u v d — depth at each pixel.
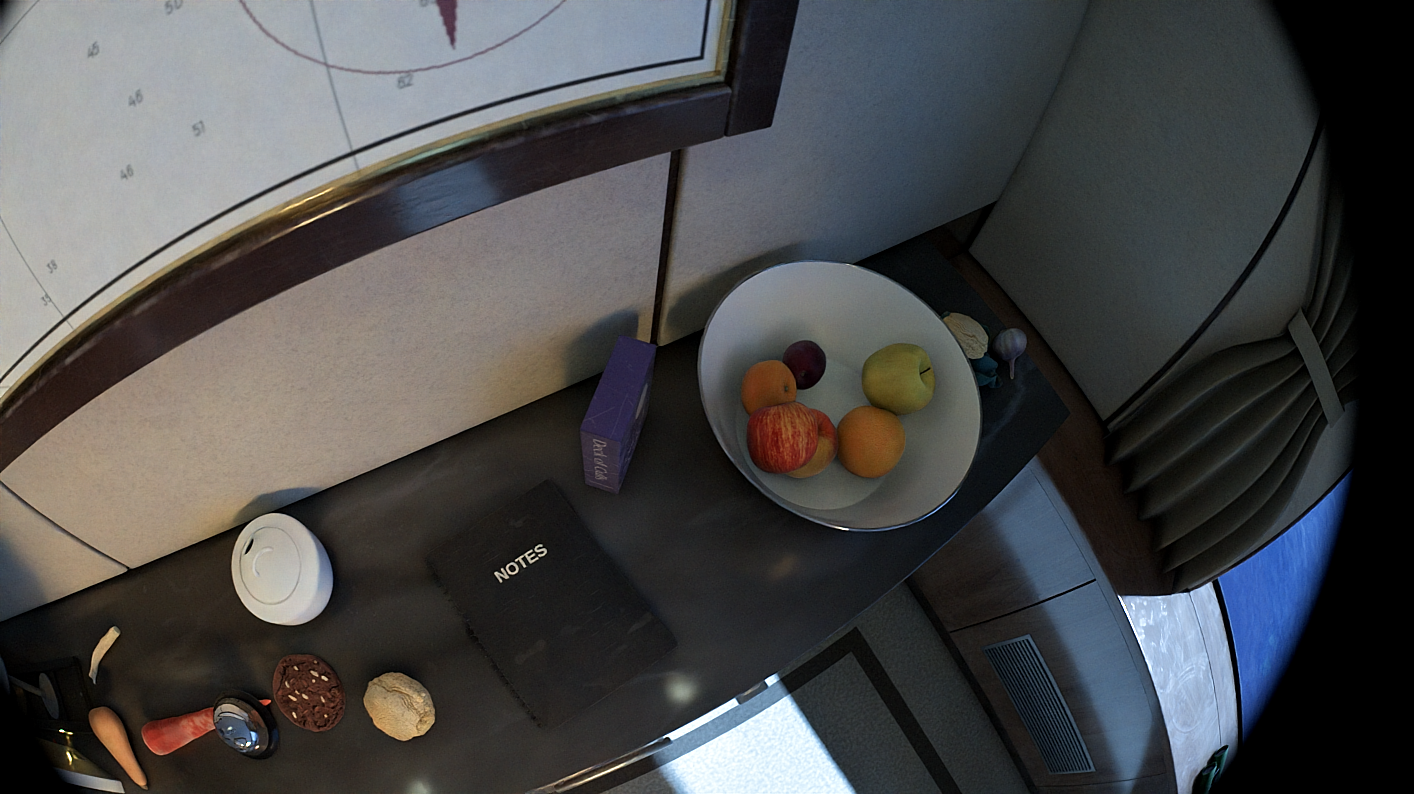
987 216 0.922
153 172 0.188
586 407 0.610
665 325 0.615
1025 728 0.854
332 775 0.351
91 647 0.330
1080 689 0.681
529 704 0.420
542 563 0.500
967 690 1.098
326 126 0.240
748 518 0.547
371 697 0.396
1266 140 0.263
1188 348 0.557
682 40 0.311
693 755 1.043
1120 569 0.619
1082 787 0.607
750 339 0.604
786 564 0.520
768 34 0.317
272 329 0.338
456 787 0.370
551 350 0.542
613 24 0.281
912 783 0.953
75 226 0.166
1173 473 0.601
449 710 0.417
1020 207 0.832
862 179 0.580
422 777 0.371
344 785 0.347
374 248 0.302
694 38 0.314
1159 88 0.448
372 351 0.413
